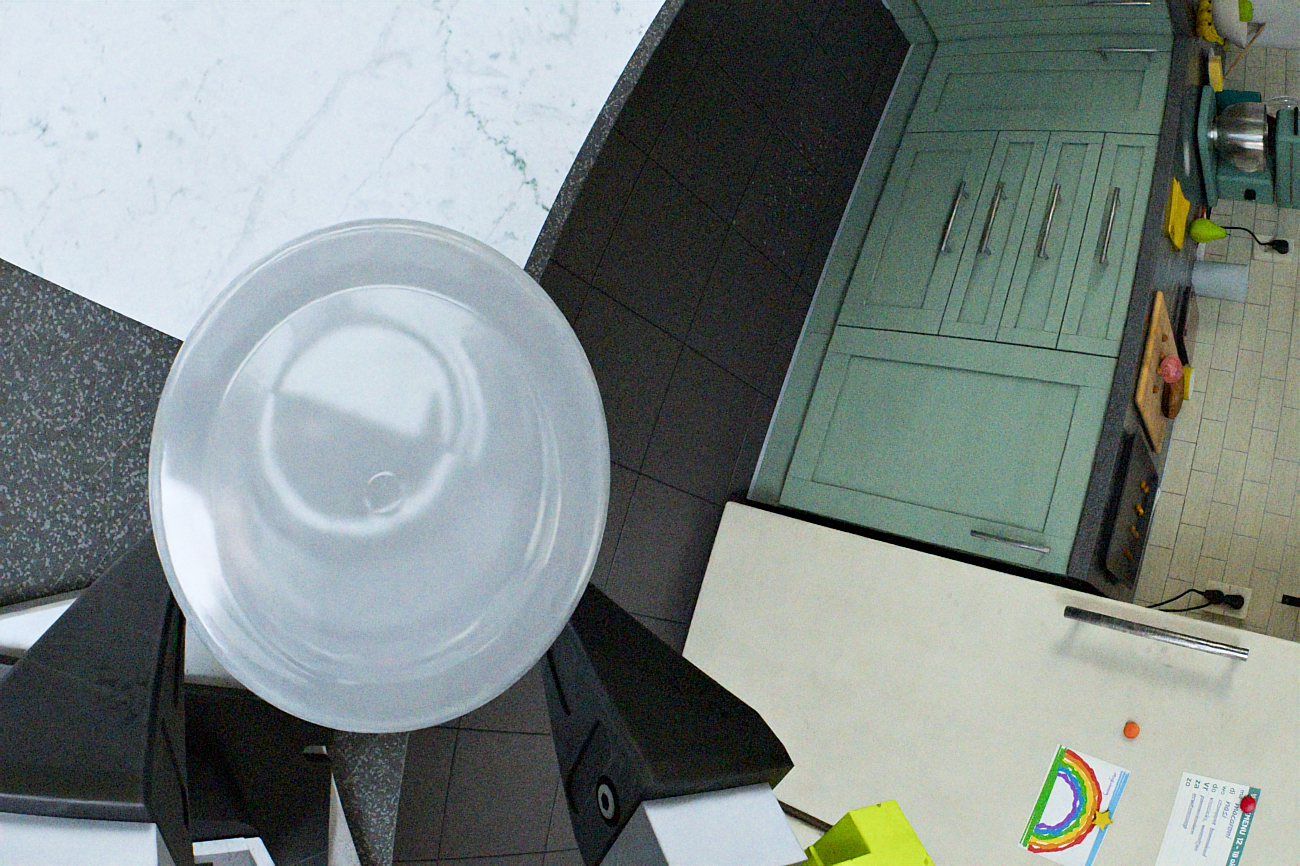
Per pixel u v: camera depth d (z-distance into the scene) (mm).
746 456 1884
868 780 1452
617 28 332
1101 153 1671
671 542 1698
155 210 158
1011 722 1368
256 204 197
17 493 123
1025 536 1516
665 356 1576
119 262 150
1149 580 1959
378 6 215
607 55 332
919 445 1679
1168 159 1570
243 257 198
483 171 291
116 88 127
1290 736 1150
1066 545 1476
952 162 1856
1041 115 1772
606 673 109
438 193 273
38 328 124
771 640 1629
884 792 1432
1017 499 1552
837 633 1567
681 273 1564
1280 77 2141
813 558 1637
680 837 93
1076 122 1723
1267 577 1825
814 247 1955
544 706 1417
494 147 292
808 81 1771
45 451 133
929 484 1644
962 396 1666
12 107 91
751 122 1635
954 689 1431
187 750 179
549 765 1441
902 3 1944
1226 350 2020
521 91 295
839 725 1510
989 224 1694
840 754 1492
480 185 292
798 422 1907
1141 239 1572
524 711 1369
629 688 109
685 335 1616
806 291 1967
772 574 1671
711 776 101
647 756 97
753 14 1536
